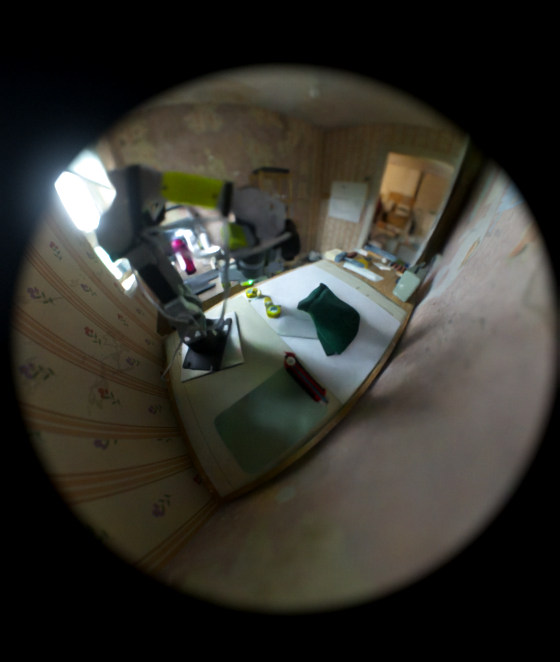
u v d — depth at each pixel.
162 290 0.158
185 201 0.085
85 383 0.070
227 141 0.408
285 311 0.423
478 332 0.060
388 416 0.140
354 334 0.350
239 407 0.264
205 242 0.819
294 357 0.313
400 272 0.600
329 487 0.096
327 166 0.993
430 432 0.060
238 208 0.118
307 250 2.334
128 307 0.265
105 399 0.099
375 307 0.437
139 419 0.154
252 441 0.224
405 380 0.173
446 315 0.154
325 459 0.167
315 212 1.717
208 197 0.094
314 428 0.240
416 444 0.064
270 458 0.205
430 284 0.427
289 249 0.213
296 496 0.110
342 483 0.090
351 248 1.790
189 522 0.071
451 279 0.193
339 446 0.177
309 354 0.336
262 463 0.198
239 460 0.199
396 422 0.115
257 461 0.200
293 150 0.721
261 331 0.382
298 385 0.292
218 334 0.350
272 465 0.198
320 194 1.454
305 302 0.406
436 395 0.084
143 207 0.059
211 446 0.212
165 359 0.331
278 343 0.359
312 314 0.360
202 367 0.300
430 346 0.161
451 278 0.195
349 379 0.295
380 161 0.537
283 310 0.425
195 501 0.120
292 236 0.172
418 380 0.136
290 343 0.356
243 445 0.218
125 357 0.195
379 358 0.321
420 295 0.533
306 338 0.364
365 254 0.749
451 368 0.083
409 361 0.209
